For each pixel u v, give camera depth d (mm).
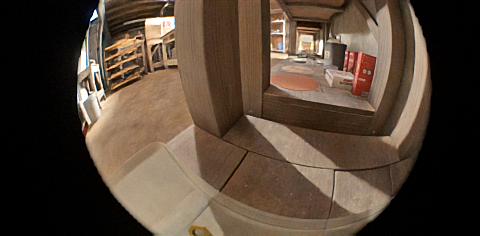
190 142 150
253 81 319
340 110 238
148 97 720
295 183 91
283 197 76
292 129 181
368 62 222
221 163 122
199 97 153
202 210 56
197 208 55
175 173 91
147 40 1573
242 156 135
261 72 298
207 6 100
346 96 279
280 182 95
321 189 74
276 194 81
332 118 255
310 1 530
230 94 180
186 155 125
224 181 97
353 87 289
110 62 1421
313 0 502
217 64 141
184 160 116
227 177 103
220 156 133
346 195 50
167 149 125
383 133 161
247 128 189
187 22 112
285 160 125
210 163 120
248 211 62
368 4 200
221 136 170
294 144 149
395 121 115
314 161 115
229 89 175
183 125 454
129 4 1068
